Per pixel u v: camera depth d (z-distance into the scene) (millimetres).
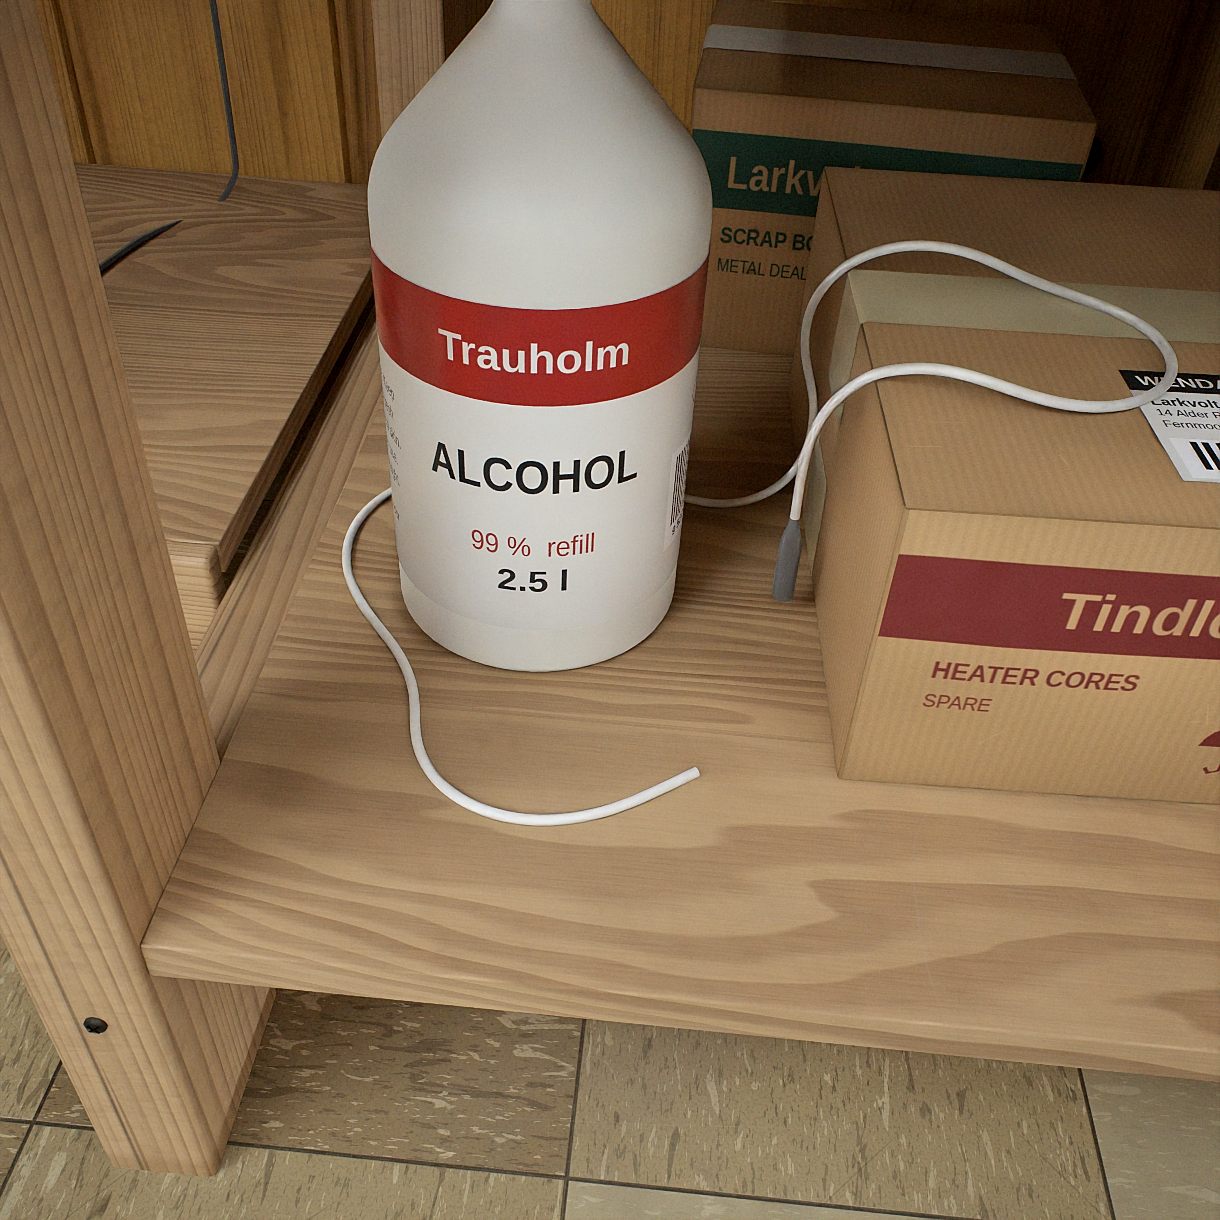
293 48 860
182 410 651
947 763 458
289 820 442
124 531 362
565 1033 556
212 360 694
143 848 396
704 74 654
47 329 307
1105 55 819
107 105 901
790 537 504
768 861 437
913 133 636
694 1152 517
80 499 333
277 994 565
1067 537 388
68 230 313
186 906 411
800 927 416
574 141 382
